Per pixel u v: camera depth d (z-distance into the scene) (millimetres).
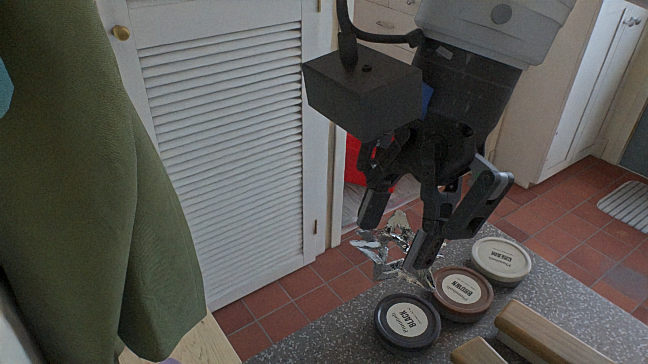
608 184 2374
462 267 577
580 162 2549
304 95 1394
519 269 578
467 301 533
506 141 2326
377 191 384
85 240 417
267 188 1497
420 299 532
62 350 485
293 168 1535
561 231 2055
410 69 258
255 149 1391
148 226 490
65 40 349
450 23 280
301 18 1254
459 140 313
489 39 273
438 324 504
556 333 482
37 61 343
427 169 327
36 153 369
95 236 421
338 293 1730
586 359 457
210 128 1267
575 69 1925
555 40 1952
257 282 1700
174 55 1099
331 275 1805
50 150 372
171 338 567
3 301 428
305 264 1827
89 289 440
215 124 1258
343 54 275
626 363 494
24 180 375
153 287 522
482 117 302
